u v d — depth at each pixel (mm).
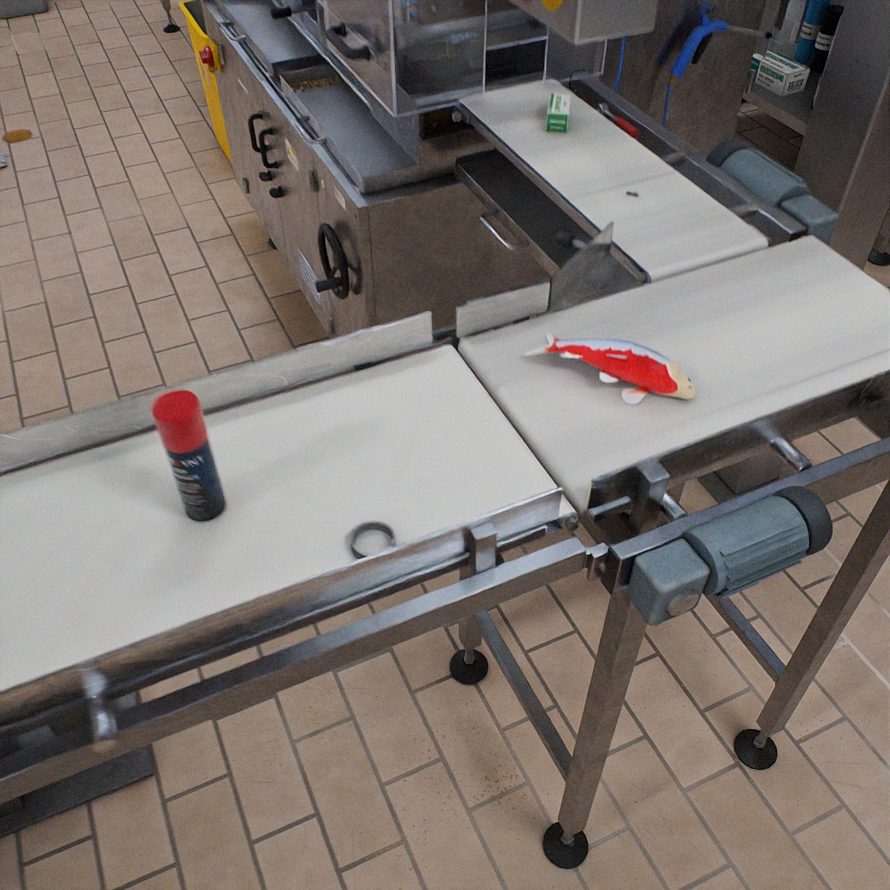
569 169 1376
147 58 3943
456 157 1603
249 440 966
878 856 1501
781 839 1522
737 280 1170
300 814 1559
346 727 1675
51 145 3361
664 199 1309
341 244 1840
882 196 1543
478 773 1609
